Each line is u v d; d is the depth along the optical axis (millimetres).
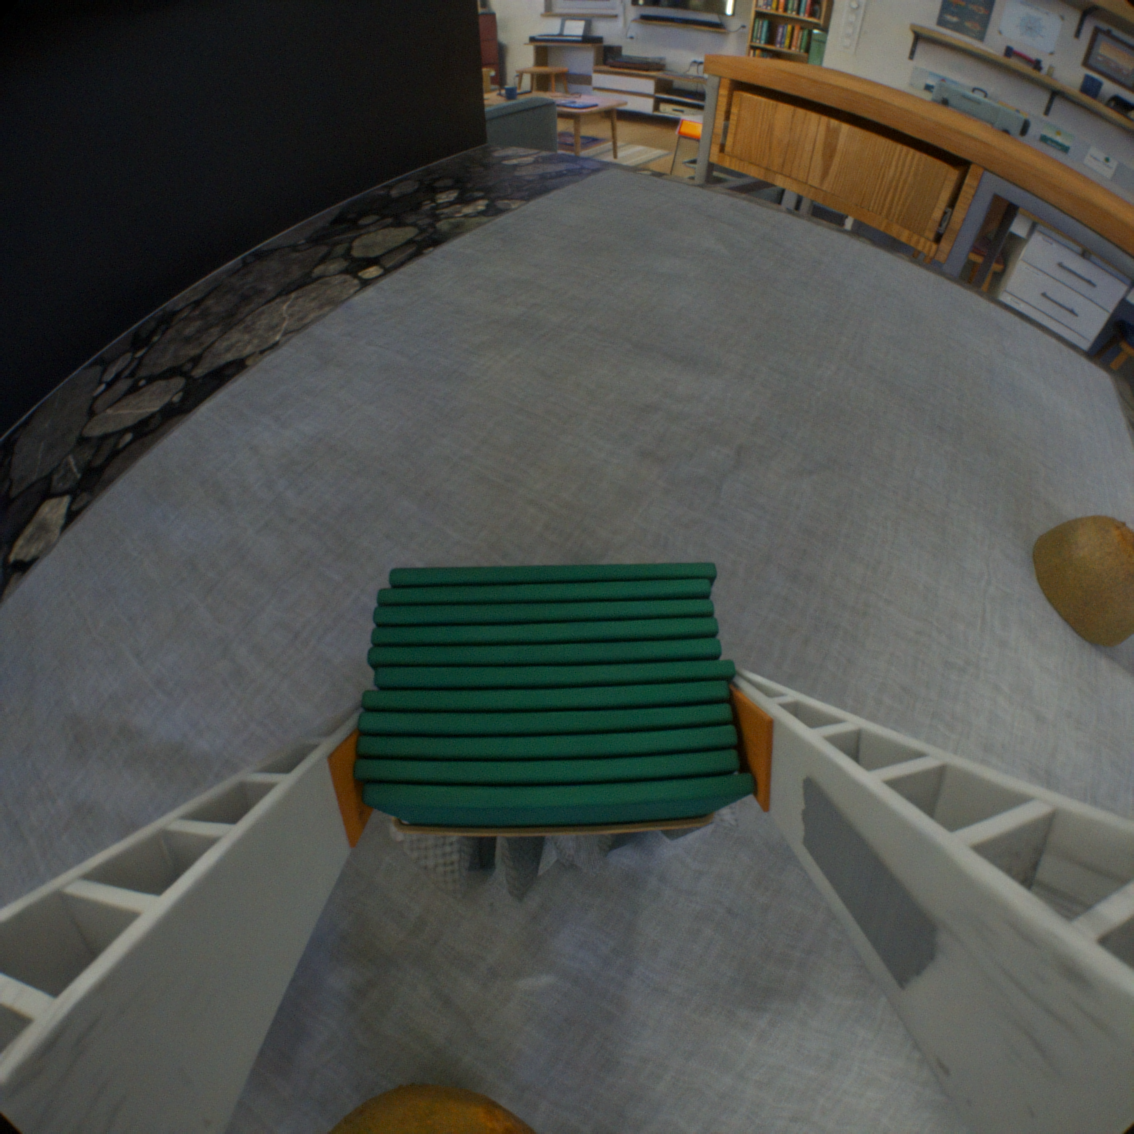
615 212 330
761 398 216
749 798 127
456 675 86
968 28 1112
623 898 114
